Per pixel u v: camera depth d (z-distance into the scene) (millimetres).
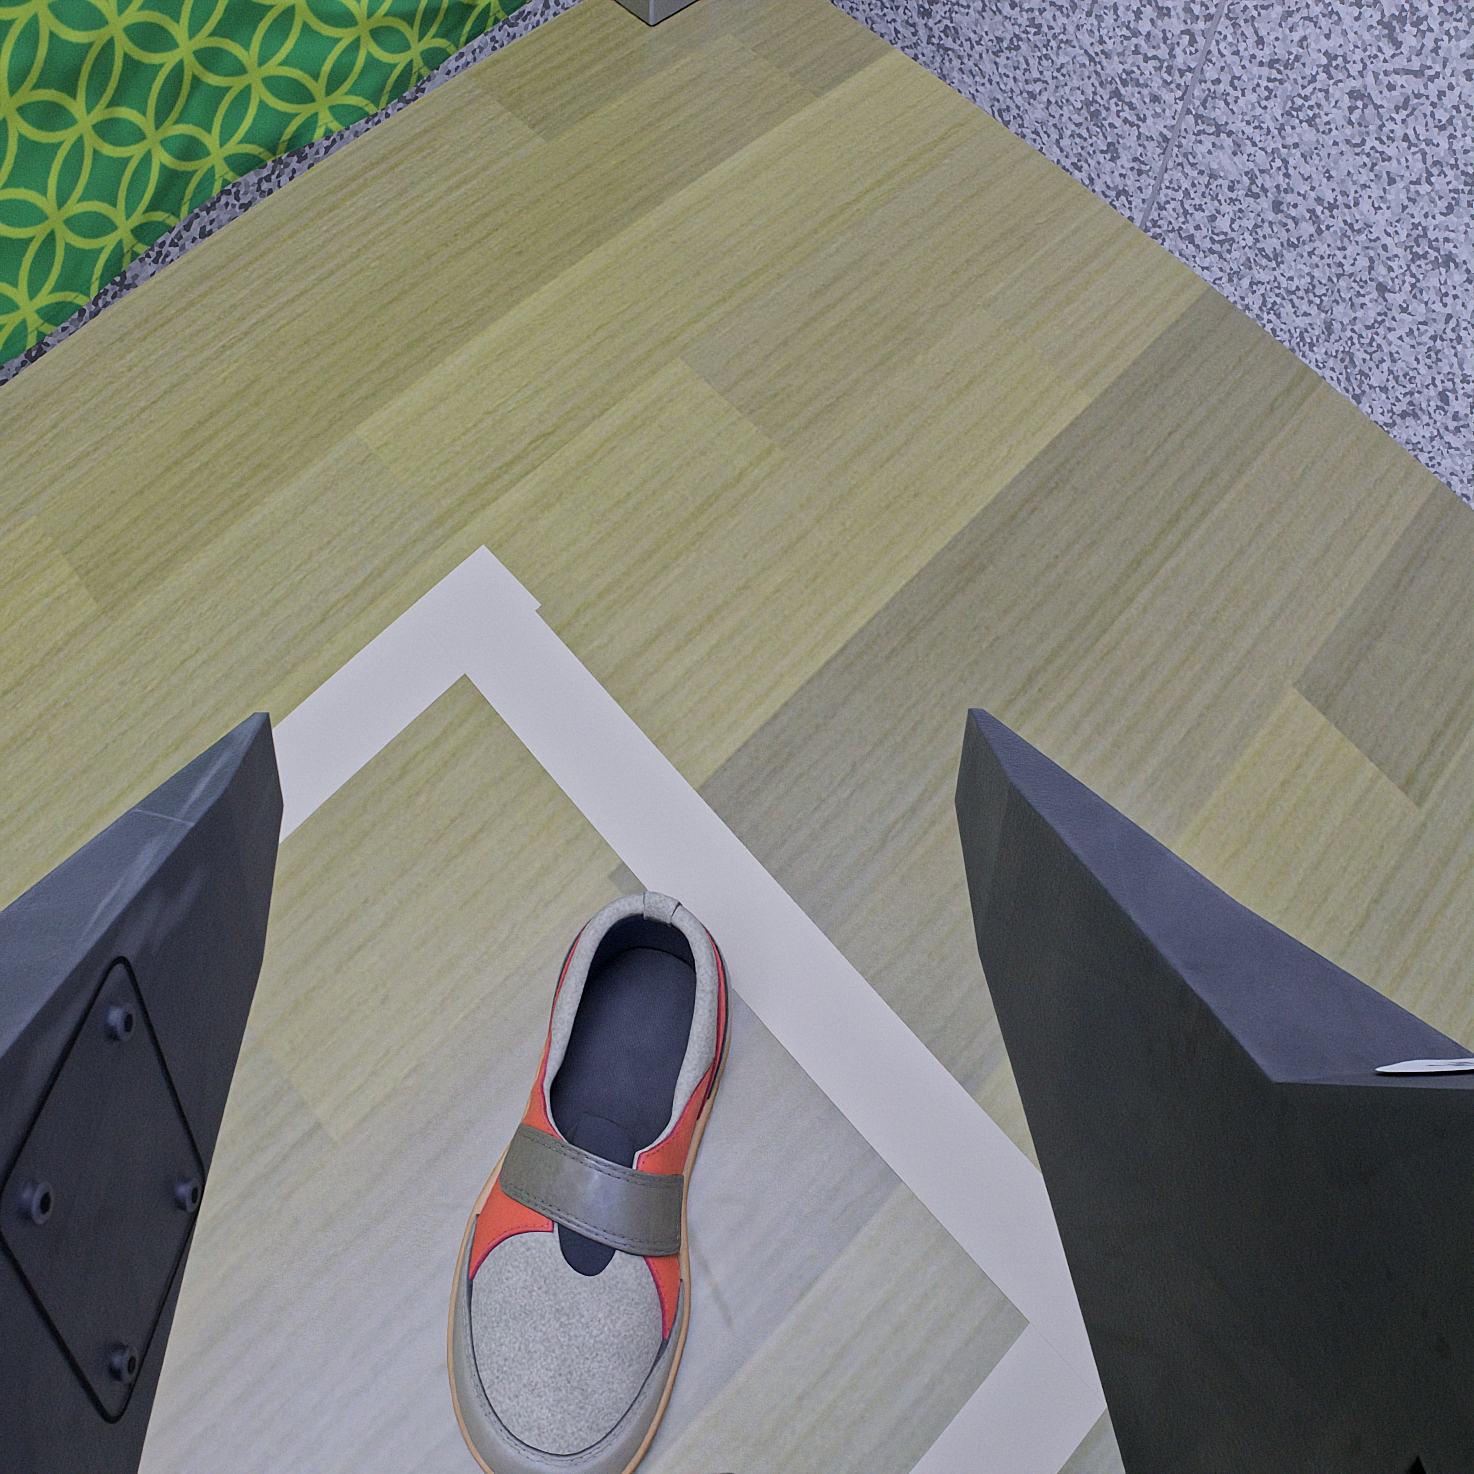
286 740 409
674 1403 335
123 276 816
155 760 403
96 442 454
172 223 501
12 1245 75
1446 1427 60
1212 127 1046
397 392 470
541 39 561
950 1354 345
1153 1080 92
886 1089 375
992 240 522
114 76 435
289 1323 336
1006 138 551
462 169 522
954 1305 351
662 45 564
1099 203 537
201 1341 332
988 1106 375
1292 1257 75
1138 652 443
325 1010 374
